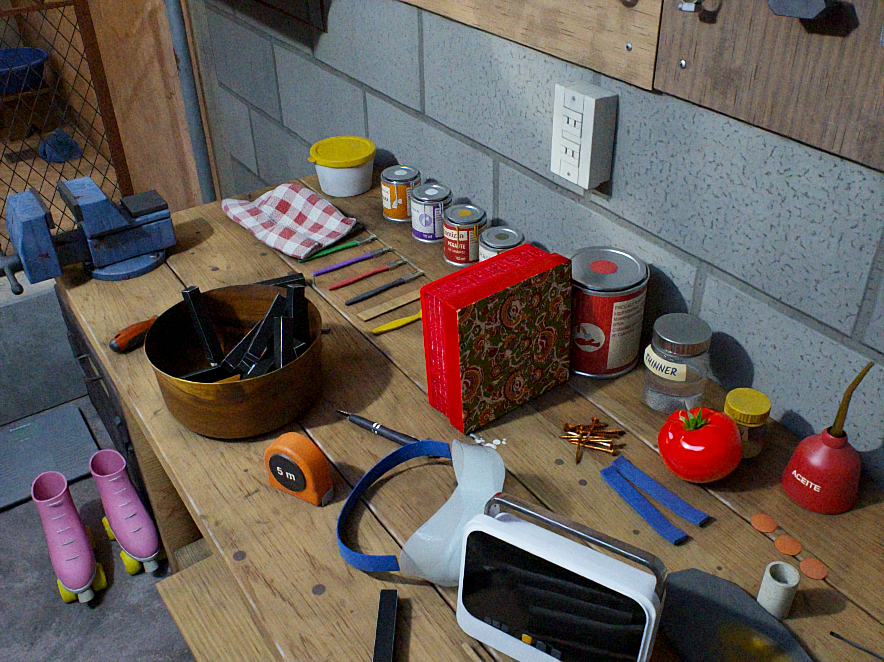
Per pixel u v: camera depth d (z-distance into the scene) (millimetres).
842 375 877
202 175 2388
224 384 889
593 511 857
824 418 915
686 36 877
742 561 800
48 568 1901
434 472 908
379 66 1469
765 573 734
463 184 1369
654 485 879
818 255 853
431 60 1326
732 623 729
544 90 1123
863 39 721
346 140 1499
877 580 778
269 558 815
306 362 943
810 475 837
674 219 1003
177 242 1349
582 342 1014
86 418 2332
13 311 2178
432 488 888
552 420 974
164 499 1552
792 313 904
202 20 2144
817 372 902
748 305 952
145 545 1816
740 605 744
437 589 786
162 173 3028
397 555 815
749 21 808
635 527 838
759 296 934
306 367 947
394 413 990
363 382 1040
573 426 950
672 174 982
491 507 702
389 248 1309
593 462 915
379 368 1063
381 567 767
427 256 1295
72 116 4193
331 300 1197
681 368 933
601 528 838
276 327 981
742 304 959
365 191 1485
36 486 1827
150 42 2603
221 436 941
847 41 733
